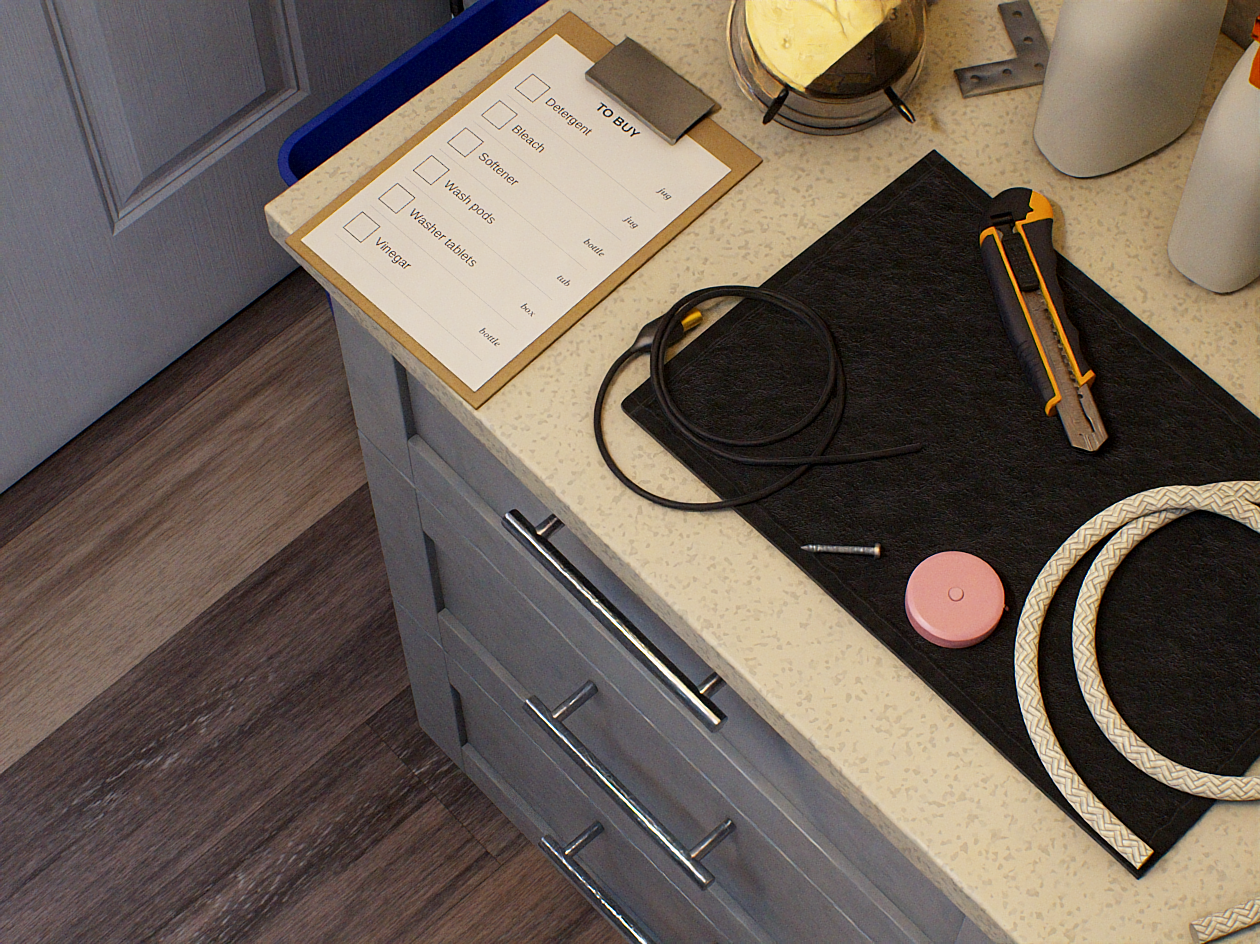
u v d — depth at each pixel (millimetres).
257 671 2233
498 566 1592
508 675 1775
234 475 2328
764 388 1325
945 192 1386
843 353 1335
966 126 1413
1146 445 1308
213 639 2248
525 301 1352
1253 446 1308
